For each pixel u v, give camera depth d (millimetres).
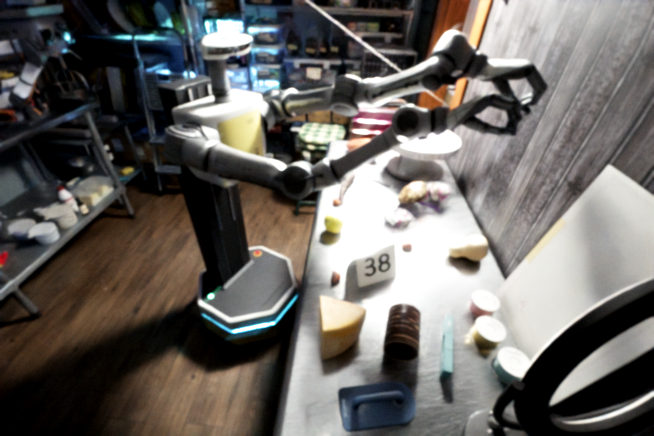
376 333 722
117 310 1793
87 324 1713
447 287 840
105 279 1977
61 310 1780
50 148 2525
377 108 2041
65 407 1374
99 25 2228
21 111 1766
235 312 1506
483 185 1089
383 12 2204
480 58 697
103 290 1906
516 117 638
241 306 1536
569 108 692
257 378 1510
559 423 356
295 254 2218
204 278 1673
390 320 680
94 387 1447
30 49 1455
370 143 796
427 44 2008
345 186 1195
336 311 643
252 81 2492
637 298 254
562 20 736
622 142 551
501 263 932
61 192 1940
